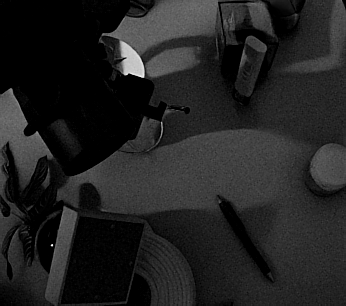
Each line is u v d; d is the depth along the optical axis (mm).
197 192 614
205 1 711
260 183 616
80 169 320
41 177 600
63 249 423
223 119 646
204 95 658
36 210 558
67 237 422
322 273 575
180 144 635
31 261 551
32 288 575
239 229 587
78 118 287
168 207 608
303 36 688
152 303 521
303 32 691
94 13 375
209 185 616
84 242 431
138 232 486
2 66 241
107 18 378
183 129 642
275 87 660
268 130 640
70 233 420
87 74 285
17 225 566
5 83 281
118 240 465
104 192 616
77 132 285
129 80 417
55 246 432
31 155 634
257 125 642
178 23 698
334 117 644
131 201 611
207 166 625
